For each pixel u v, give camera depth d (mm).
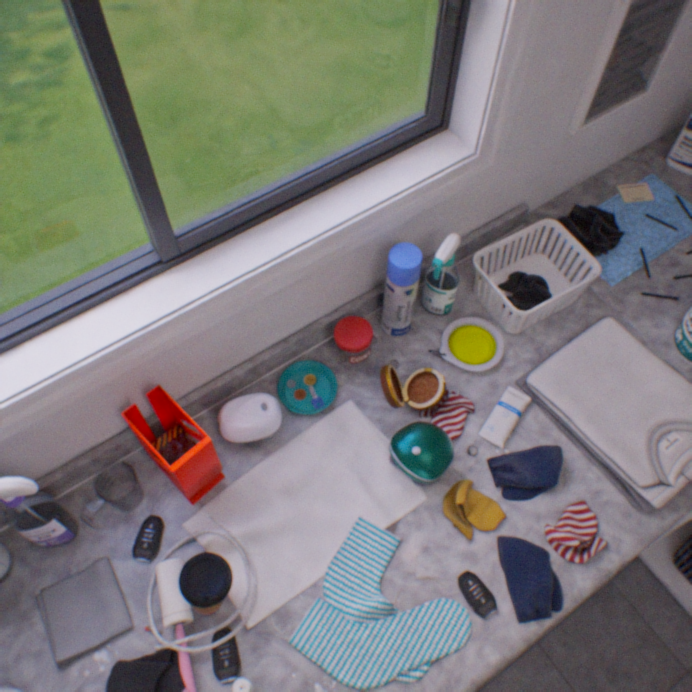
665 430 1278
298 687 1087
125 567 1180
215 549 1182
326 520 1223
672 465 1243
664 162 1695
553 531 1198
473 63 1140
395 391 1341
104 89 815
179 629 1105
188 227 1145
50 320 1048
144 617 1139
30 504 1142
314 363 1372
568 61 1226
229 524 1203
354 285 1367
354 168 1219
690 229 1579
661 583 2041
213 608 1090
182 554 1192
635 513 1237
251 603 1143
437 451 1207
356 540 1201
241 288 1121
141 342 1068
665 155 1708
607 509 1240
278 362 1368
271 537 1200
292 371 1369
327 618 1134
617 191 1643
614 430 1273
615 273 1512
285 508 1226
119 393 1158
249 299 1149
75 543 1200
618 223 1587
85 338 1048
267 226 1166
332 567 1177
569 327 1442
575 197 1632
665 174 1674
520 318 1449
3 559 1138
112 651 1111
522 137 1330
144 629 1129
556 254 1489
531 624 1138
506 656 1114
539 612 1131
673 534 1991
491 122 1200
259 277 1129
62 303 1064
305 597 1157
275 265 1134
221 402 1344
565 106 1340
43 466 1184
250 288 1133
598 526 1224
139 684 1069
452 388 1365
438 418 1321
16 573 1173
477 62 1130
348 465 1267
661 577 1930
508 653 1116
